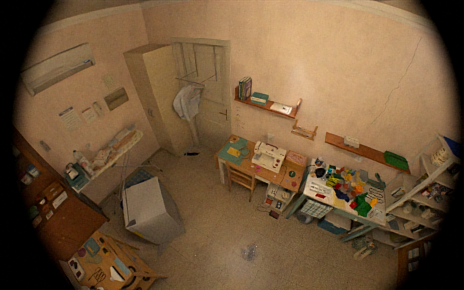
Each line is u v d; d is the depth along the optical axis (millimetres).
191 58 2069
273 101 1720
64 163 1527
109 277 881
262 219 2177
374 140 1352
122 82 1986
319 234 1968
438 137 916
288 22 1164
